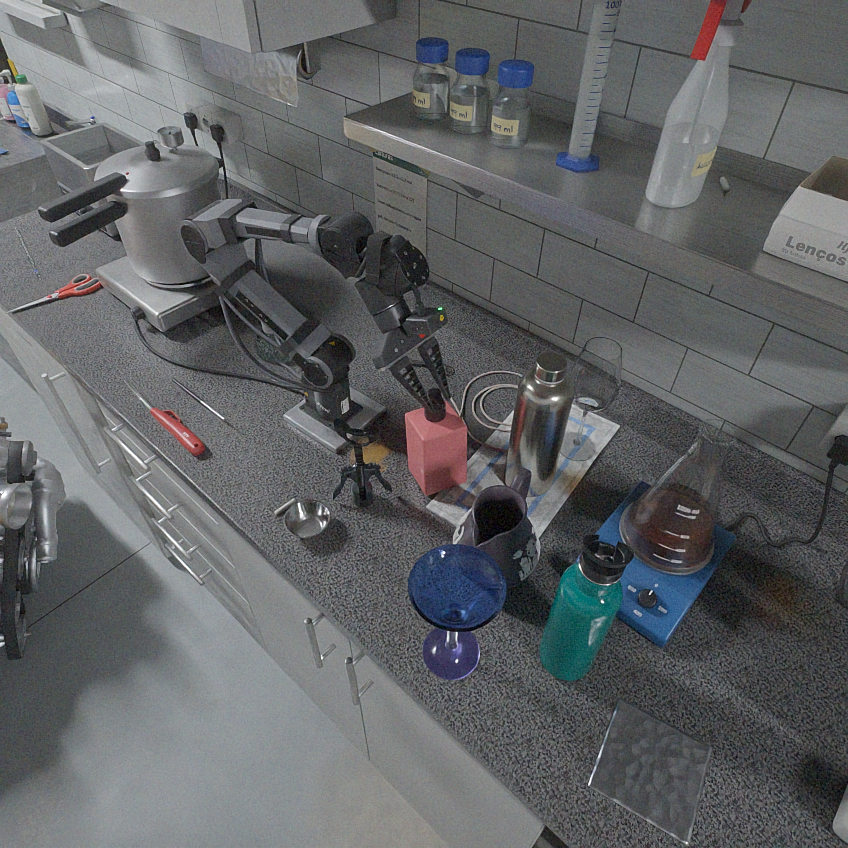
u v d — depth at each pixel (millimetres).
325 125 1332
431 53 885
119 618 1848
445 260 1300
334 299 1448
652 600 854
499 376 1265
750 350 947
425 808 1330
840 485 963
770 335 913
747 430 1024
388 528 1004
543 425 917
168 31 1543
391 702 1051
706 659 858
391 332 905
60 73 2100
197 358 1295
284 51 1088
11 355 2377
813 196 634
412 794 1346
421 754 1101
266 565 1142
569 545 985
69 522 2085
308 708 1674
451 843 1339
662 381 1088
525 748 777
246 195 1660
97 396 1229
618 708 811
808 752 777
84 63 1942
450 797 1124
